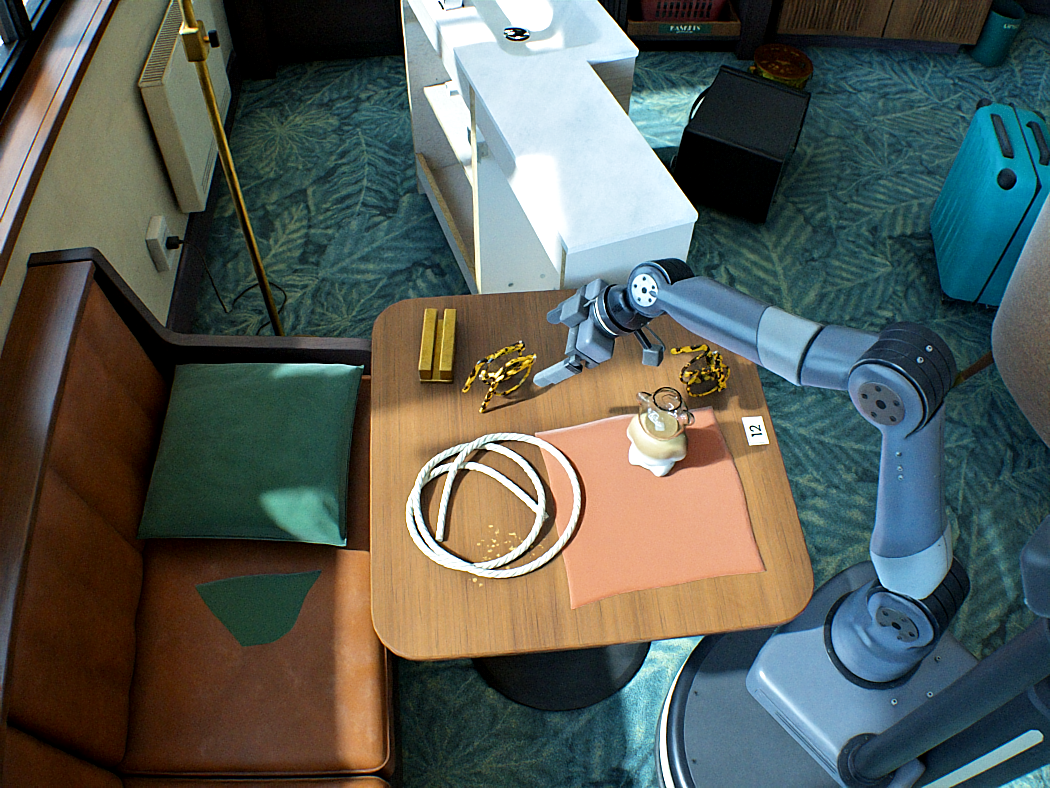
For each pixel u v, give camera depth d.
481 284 2.214
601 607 1.176
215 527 1.453
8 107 1.548
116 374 1.474
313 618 1.448
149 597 1.448
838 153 2.910
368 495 1.595
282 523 1.455
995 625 1.926
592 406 1.368
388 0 2.900
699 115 2.593
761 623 1.167
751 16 3.054
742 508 1.270
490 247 2.121
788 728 1.210
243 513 1.449
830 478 2.159
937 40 3.212
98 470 1.337
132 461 1.481
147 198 2.076
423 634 1.144
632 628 1.159
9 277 1.349
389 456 1.303
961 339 2.443
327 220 2.628
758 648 1.638
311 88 3.023
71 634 1.173
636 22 3.060
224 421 1.520
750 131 2.559
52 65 1.580
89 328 1.390
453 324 1.408
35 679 1.057
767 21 3.076
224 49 2.837
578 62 1.788
